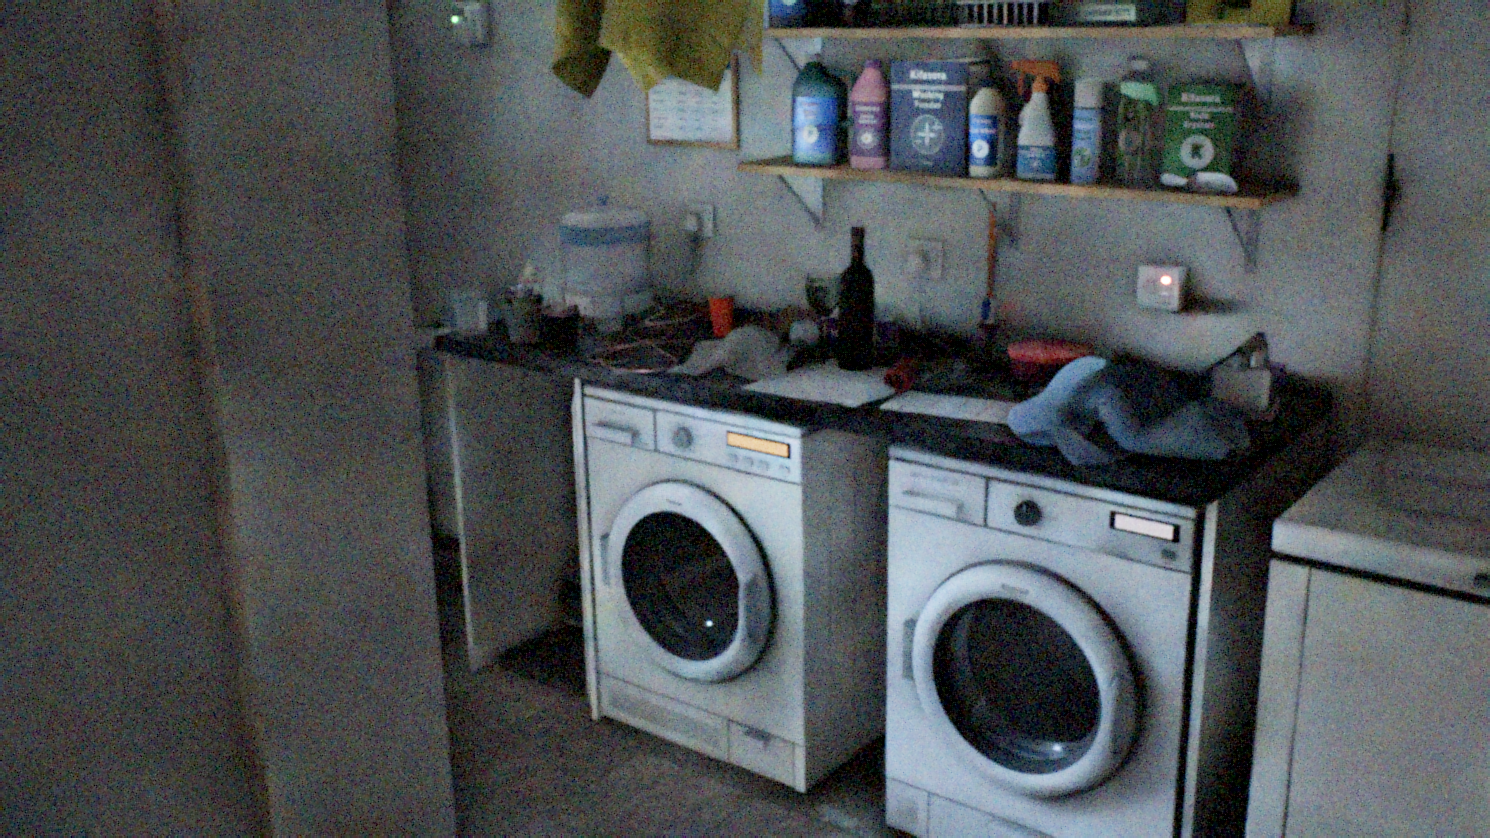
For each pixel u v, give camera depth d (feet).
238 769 2.122
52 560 1.843
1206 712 8.052
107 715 1.939
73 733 1.904
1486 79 8.180
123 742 1.965
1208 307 9.499
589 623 11.020
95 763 1.936
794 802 10.034
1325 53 8.683
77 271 1.810
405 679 2.296
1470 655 7.000
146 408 1.914
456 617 13.175
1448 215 8.467
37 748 1.867
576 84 7.956
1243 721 8.671
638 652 10.722
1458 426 8.703
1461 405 8.665
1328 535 7.288
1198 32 8.414
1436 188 8.474
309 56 1.976
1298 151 8.913
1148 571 7.955
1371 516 7.454
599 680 11.170
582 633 12.650
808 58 10.469
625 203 12.530
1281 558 7.524
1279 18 8.507
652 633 10.415
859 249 9.705
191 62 1.839
